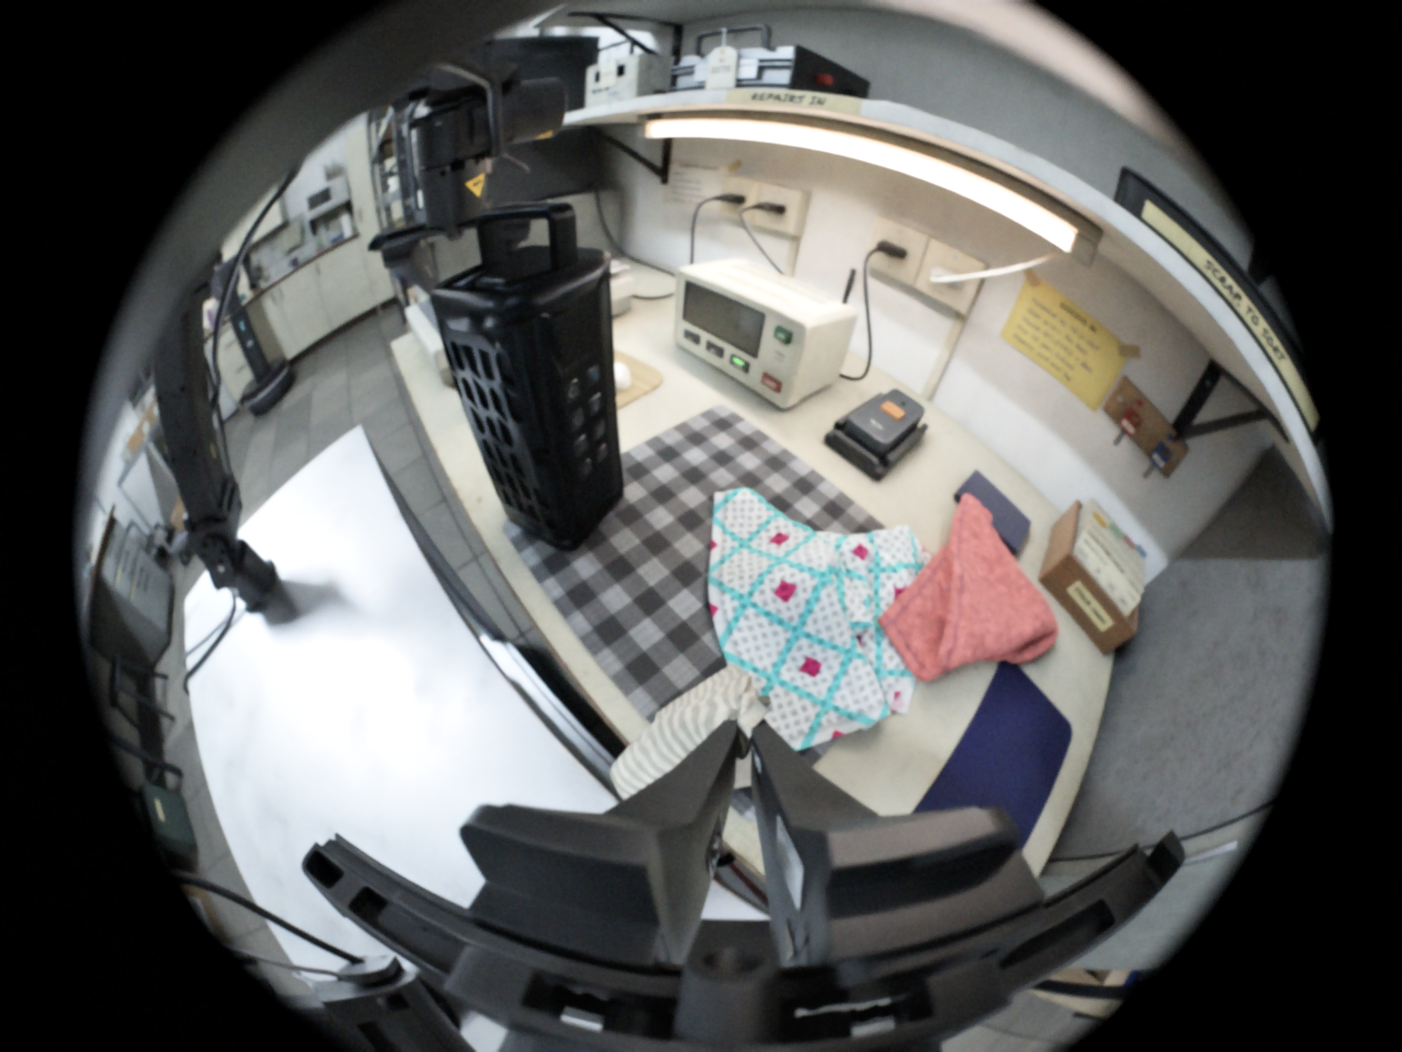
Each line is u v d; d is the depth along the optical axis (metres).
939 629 0.304
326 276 1.805
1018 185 0.152
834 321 0.399
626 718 0.264
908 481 0.425
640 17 0.240
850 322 0.424
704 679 0.284
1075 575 0.313
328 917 0.100
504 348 0.176
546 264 0.185
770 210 0.480
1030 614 0.291
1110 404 0.302
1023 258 0.304
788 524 0.347
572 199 0.641
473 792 0.210
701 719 0.113
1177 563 0.265
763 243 0.591
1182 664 0.181
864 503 0.398
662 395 0.471
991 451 0.489
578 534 0.320
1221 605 0.145
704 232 0.660
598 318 0.215
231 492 0.192
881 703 0.263
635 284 0.694
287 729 0.190
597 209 0.701
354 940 0.098
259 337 1.561
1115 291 0.223
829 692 0.276
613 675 0.279
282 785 0.157
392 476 1.391
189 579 0.864
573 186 0.634
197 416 0.112
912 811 0.229
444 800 0.201
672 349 0.539
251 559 0.228
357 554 0.302
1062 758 0.239
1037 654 0.284
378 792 0.190
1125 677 0.280
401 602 0.283
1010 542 0.371
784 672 0.287
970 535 0.355
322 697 0.218
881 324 0.536
